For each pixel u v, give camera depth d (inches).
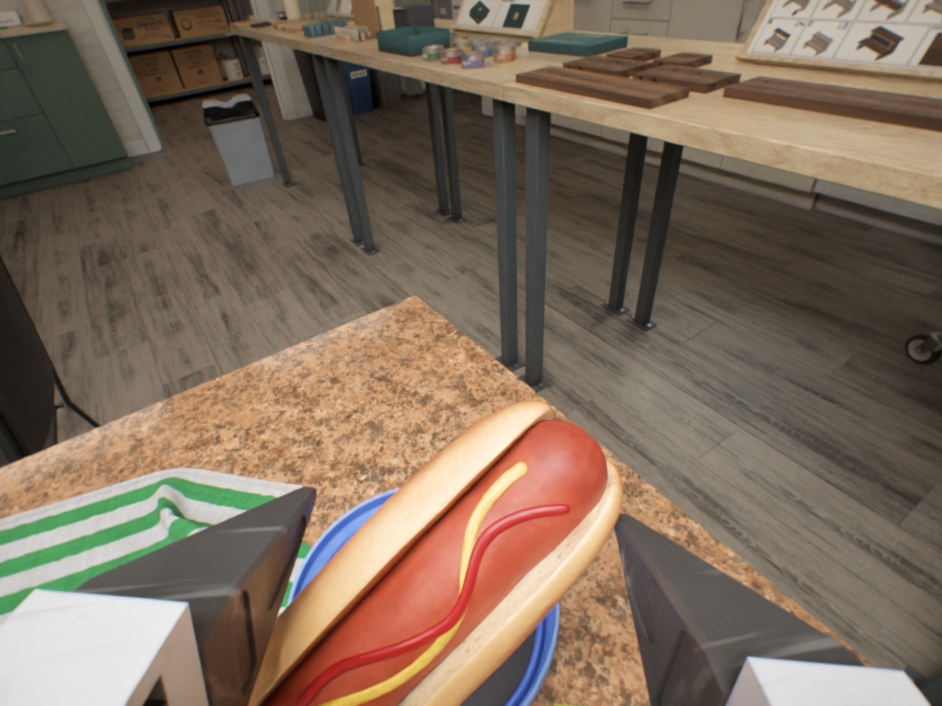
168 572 3.68
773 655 3.31
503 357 66.39
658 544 4.78
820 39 37.74
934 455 50.76
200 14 208.84
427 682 4.78
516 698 11.97
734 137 28.98
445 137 92.94
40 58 125.44
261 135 125.59
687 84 36.24
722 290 76.06
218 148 123.47
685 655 3.66
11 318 28.72
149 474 18.82
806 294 73.55
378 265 90.81
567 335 70.65
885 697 2.73
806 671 2.84
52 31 124.30
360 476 18.02
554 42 51.46
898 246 81.62
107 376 71.92
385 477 17.89
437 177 101.38
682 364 64.14
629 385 61.99
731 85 34.32
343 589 4.63
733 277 78.54
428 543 4.77
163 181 137.27
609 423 57.51
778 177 93.60
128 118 153.48
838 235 85.85
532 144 45.10
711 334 68.27
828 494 48.37
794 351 64.32
